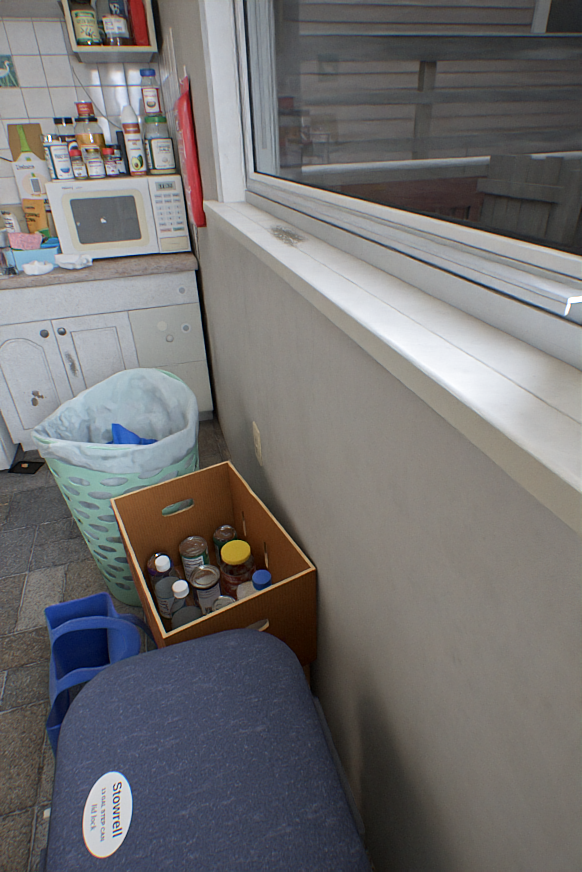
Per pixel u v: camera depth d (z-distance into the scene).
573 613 0.320
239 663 0.718
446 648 0.504
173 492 1.276
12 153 2.160
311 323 0.743
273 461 1.249
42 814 1.080
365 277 0.580
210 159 1.347
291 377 0.919
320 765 0.604
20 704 1.293
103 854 0.531
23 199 2.176
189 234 2.257
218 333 1.874
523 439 0.273
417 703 0.607
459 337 0.406
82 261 1.942
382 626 0.680
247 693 0.678
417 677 0.592
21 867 1.002
